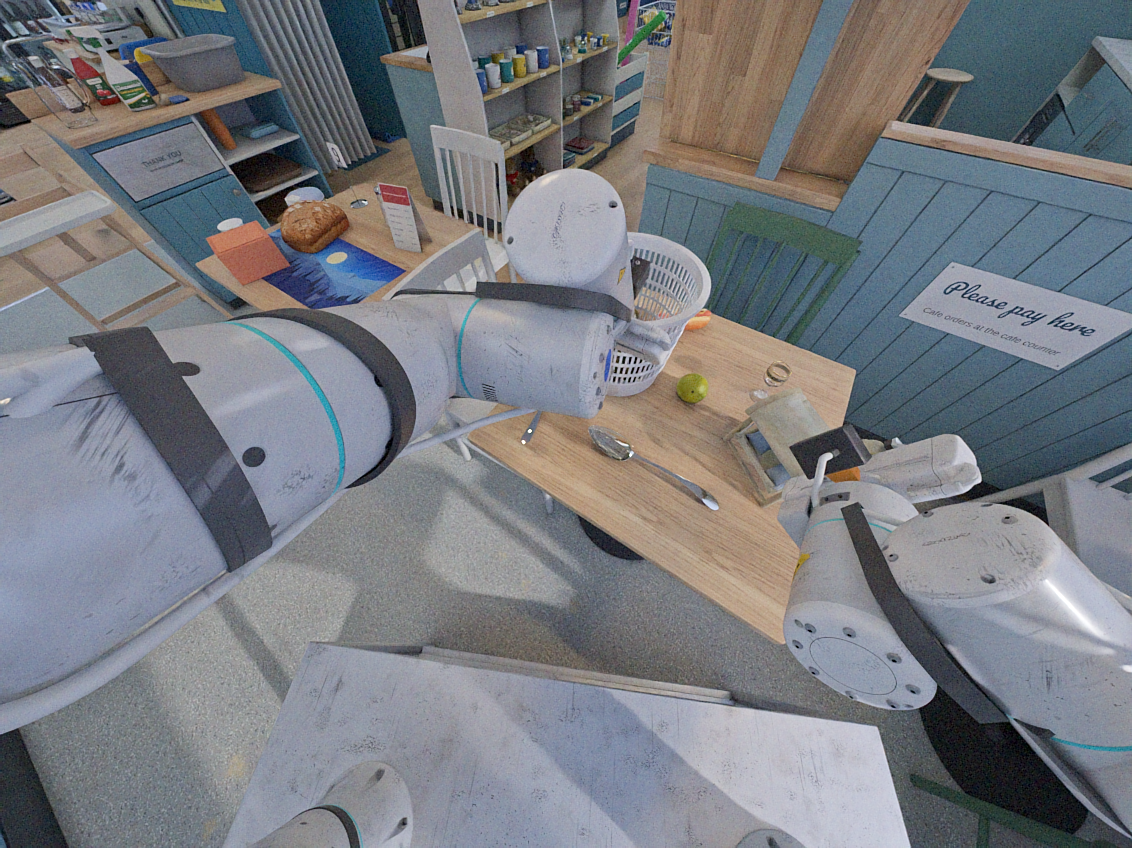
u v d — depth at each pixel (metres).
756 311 1.428
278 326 0.170
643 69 3.262
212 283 1.969
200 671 1.148
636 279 0.463
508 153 2.318
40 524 0.089
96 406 0.105
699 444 0.782
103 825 0.950
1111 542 0.919
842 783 0.536
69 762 1.023
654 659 1.158
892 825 0.510
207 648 1.184
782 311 1.368
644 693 0.603
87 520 0.096
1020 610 0.211
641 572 1.308
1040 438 1.165
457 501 1.469
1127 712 0.200
